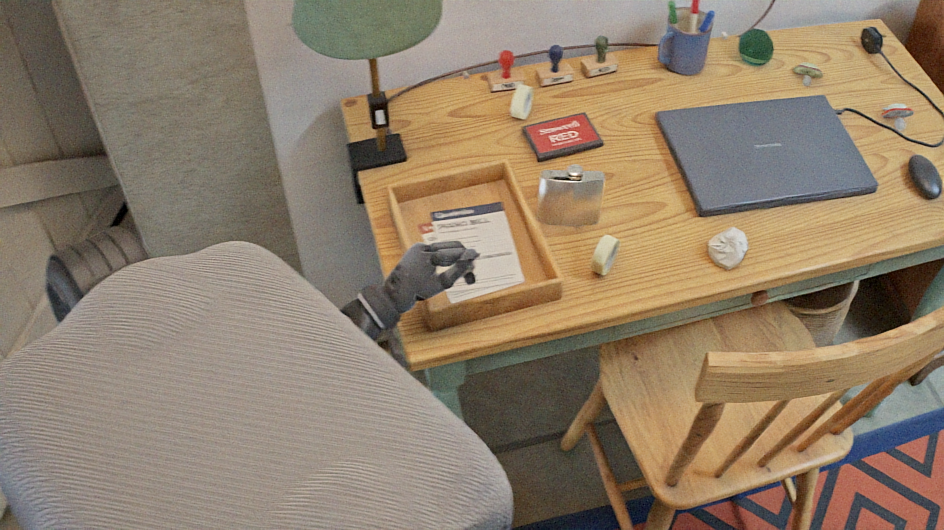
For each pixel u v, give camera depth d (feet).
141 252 2.986
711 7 5.437
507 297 4.251
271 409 2.514
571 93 5.239
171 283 2.769
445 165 4.920
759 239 4.573
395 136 5.006
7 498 2.558
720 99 5.200
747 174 4.735
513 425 6.750
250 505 2.303
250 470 2.374
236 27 4.764
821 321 6.288
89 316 2.677
